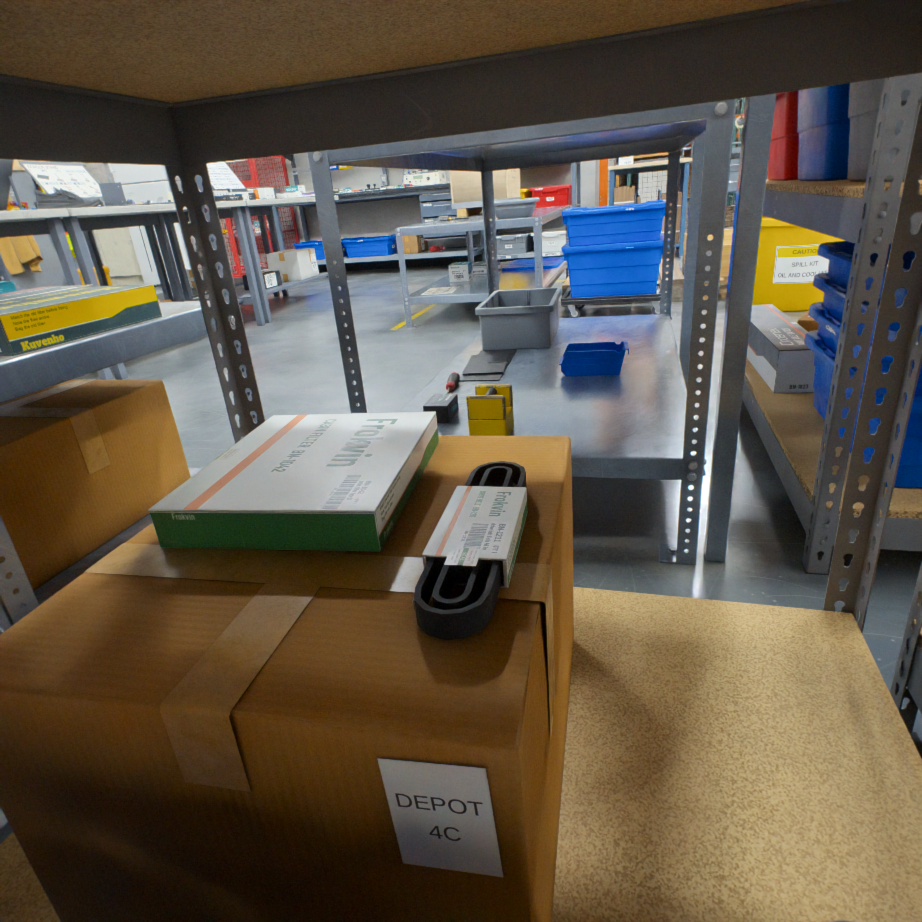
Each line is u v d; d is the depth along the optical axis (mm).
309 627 440
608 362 1811
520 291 2523
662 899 539
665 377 1760
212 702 380
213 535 549
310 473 593
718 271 1091
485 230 2596
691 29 645
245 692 387
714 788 630
